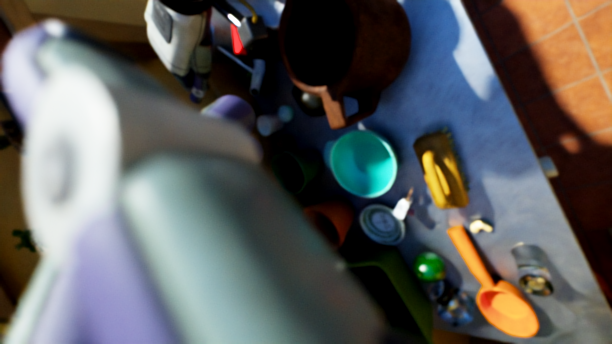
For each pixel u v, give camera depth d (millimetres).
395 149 387
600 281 666
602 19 680
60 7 410
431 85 319
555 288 319
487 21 832
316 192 554
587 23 700
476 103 295
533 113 849
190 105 517
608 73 710
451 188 302
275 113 538
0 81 256
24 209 306
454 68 295
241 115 66
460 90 300
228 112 63
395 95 354
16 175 311
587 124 777
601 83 726
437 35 293
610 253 863
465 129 313
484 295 377
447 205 286
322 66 312
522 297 328
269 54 314
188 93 524
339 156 430
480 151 312
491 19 824
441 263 380
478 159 317
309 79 265
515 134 283
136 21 497
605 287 653
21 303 281
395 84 348
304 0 226
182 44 236
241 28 181
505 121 284
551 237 300
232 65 549
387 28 225
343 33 330
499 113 285
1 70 250
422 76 321
